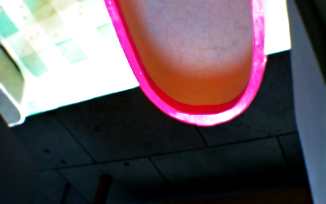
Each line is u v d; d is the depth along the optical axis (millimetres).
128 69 337
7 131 76
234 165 1688
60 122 1740
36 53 346
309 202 1348
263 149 1570
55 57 345
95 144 1802
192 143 1639
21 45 343
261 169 1669
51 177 2146
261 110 1414
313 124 51
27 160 81
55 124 1760
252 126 1486
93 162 1923
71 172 2046
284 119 1421
